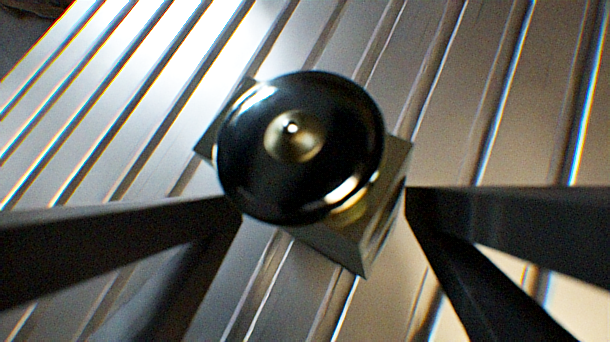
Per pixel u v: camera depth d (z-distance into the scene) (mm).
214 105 202
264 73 204
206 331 146
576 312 121
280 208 67
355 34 202
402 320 132
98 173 198
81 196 193
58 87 242
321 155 70
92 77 237
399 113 172
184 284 70
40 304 173
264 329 141
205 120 198
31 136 224
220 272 156
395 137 75
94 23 266
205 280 78
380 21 203
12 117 237
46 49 265
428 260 80
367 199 70
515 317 56
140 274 164
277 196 68
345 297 151
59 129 221
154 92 217
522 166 148
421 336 138
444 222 69
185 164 188
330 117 73
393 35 196
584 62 176
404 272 139
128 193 187
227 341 147
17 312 169
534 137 152
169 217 64
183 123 201
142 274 164
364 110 73
